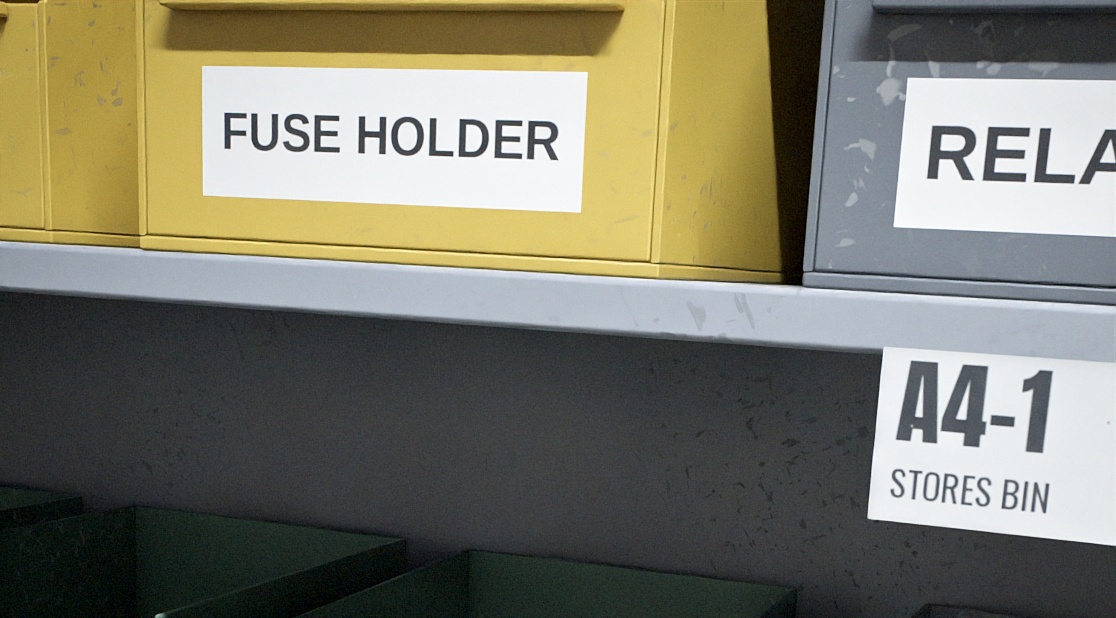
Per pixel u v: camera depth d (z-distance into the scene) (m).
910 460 0.343
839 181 0.348
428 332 0.702
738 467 0.661
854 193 0.347
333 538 0.684
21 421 0.797
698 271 0.400
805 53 0.498
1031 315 0.328
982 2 0.323
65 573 0.677
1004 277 0.340
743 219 0.442
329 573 0.611
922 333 0.337
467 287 0.375
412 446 0.717
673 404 0.666
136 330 0.760
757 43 0.432
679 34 0.356
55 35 0.421
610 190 0.364
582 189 0.366
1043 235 0.335
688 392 0.663
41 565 0.662
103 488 0.787
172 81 0.394
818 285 0.354
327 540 0.685
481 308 0.374
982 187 0.337
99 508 0.790
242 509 0.759
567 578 0.644
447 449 0.711
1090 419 0.327
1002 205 0.336
